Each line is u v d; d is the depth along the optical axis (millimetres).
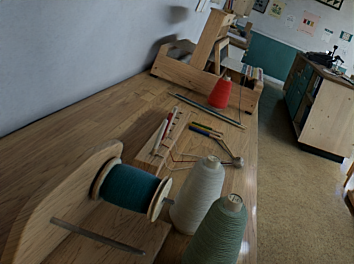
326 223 2207
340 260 1838
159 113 1131
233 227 500
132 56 1298
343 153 3575
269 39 7012
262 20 6994
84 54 879
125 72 1286
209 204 611
